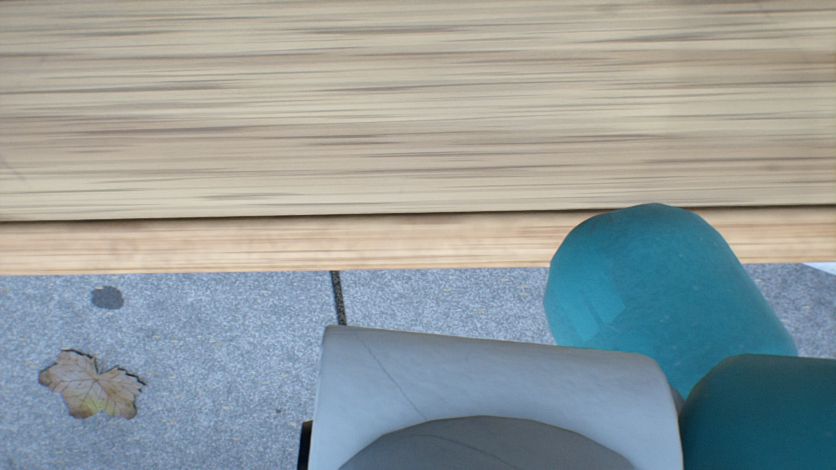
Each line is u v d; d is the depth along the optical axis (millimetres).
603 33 161
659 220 103
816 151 170
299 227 184
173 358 1258
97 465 1370
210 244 187
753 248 181
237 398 1288
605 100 167
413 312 1197
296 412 1295
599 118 169
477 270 1159
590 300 102
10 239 189
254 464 1351
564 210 181
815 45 160
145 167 179
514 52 164
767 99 165
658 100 167
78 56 168
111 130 176
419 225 183
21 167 181
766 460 57
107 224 187
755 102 166
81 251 190
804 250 180
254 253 188
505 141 172
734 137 169
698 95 166
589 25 160
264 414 1301
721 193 175
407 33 163
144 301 1212
